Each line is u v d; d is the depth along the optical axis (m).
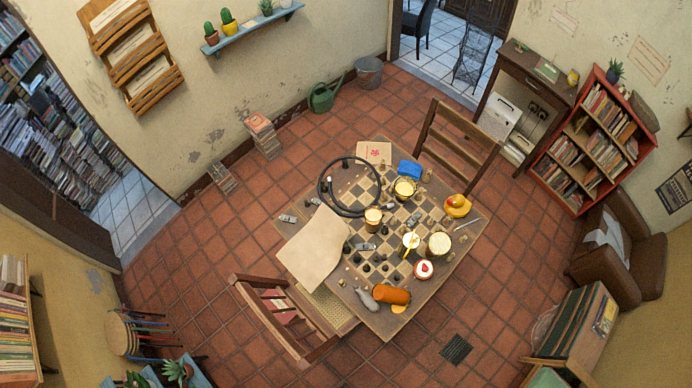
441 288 1.586
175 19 0.957
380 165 1.150
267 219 1.871
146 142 1.326
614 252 0.971
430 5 2.060
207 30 1.104
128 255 1.730
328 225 1.014
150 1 0.744
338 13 1.795
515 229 1.736
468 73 2.479
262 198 1.954
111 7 0.556
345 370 1.364
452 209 0.995
